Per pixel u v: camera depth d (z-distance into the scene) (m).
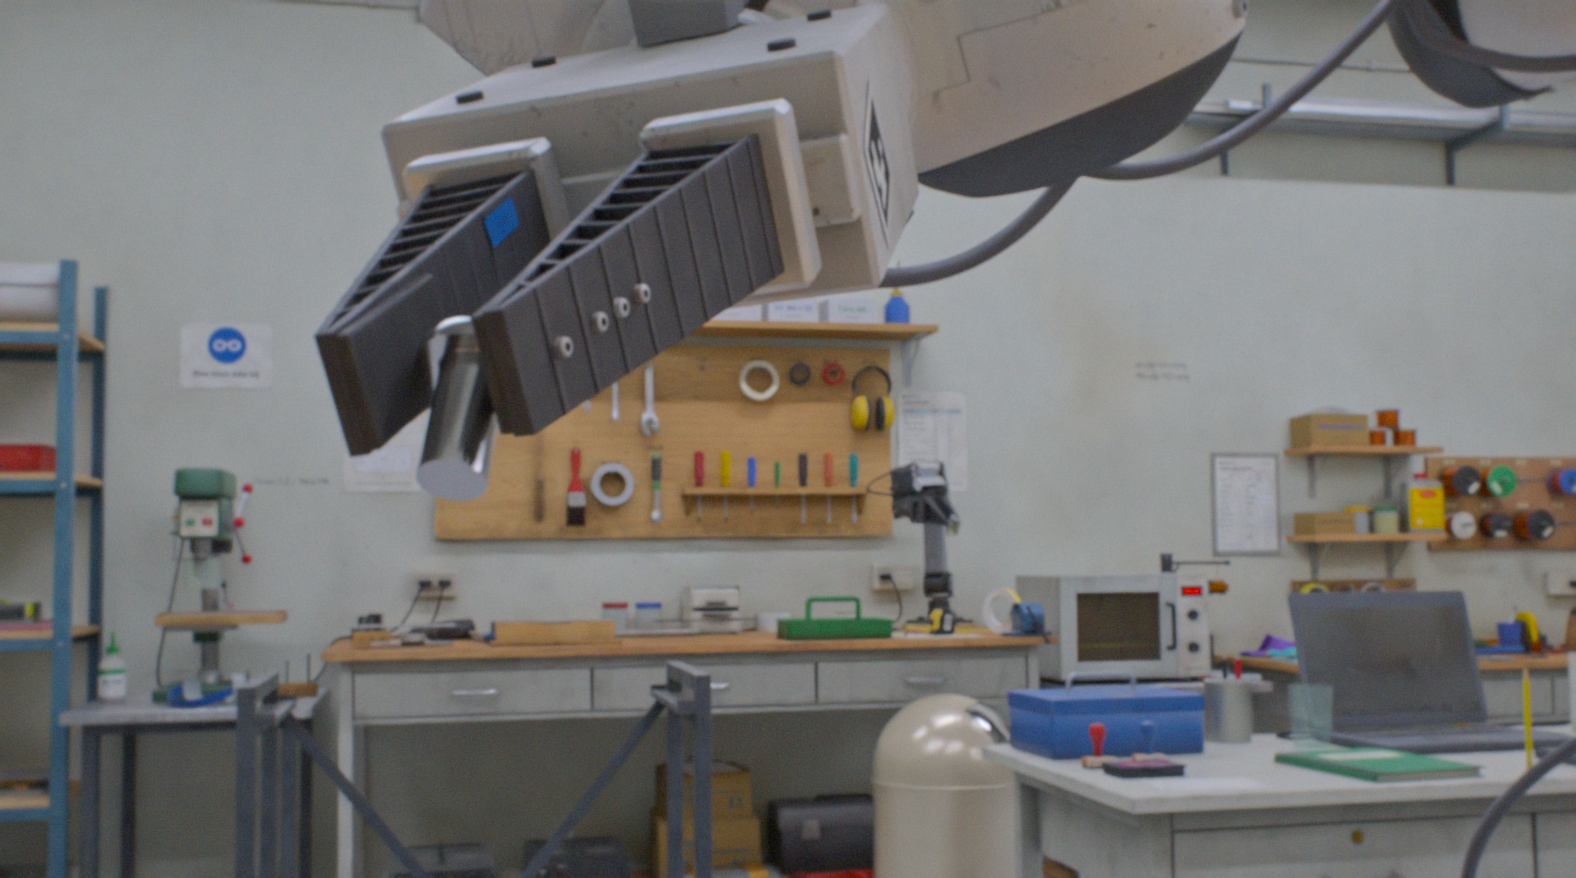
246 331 4.428
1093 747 2.427
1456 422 5.249
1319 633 2.696
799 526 4.711
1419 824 2.169
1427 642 2.735
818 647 4.012
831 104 0.312
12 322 3.990
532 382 0.225
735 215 0.288
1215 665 5.006
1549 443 5.321
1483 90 0.779
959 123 0.479
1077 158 0.484
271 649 4.393
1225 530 5.037
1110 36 0.455
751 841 4.232
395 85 4.564
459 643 4.117
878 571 4.753
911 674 4.104
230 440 4.404
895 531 4.805
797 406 4.732
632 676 3.947
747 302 0.329
